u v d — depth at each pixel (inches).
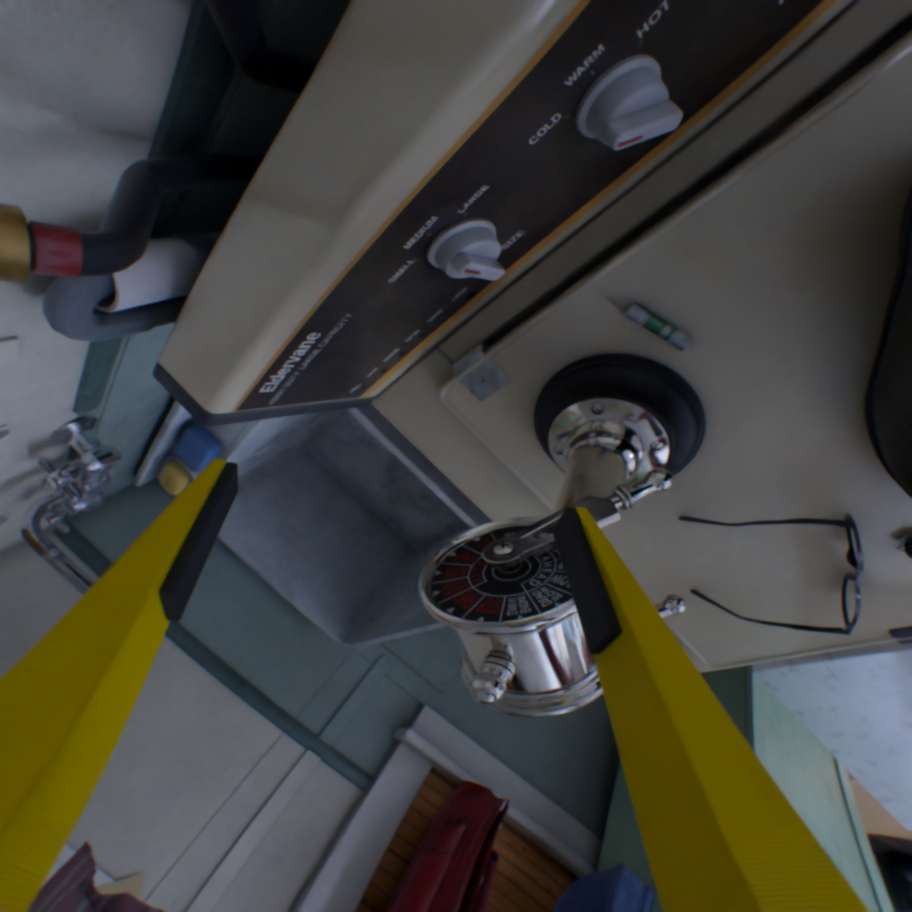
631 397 13.87
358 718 38.40
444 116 7.95
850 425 13.16
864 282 11.25
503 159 9.57
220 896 26.83
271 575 37.97
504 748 45.12
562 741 49.92
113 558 33.60
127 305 12.35
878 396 11.51
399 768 37.20
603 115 8.64
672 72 8.91
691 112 10.40
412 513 45.40
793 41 9.56
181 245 13.12
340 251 10.42
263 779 31.62
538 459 18.44
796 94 10.44
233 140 12.71
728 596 18.17
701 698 2.40
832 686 24.29
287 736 34.26
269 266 11.15
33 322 13.73
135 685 2.18
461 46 7.17
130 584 2.24
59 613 29.65
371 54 7.74
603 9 6.99
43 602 29.40
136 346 19.51
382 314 14.02
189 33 9.20
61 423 20.54
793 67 10.23
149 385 23.88
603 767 51.29
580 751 50.62
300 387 16.33
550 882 39.96
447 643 47.98
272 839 29.92
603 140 9.21
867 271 11.10
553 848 40.08
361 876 31.16
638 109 8.60
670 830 2.06
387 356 17.11
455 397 18.46
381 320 14.35
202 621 35.25
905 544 14.05
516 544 8.28
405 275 12.50
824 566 15.80
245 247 11.13
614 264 13.60
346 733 37.07
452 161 9.04
